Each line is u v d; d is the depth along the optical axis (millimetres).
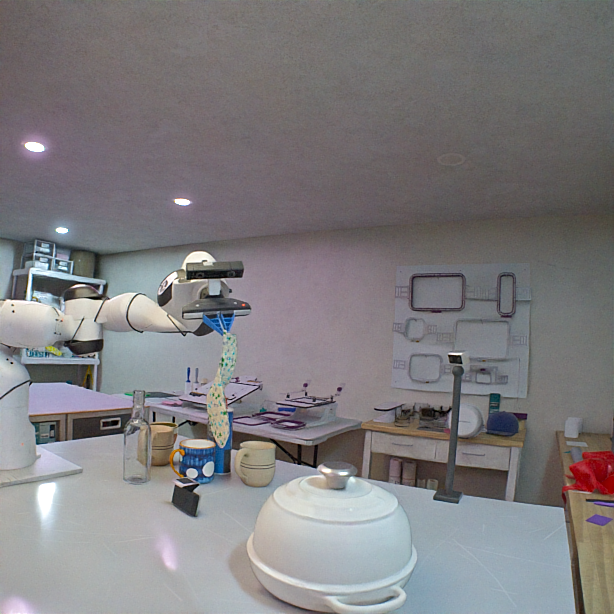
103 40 1071
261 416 2702
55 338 903
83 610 421
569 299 2324
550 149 1586
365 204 2542
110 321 1174
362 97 1382
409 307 2798
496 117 1410
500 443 2031
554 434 2294
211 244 3772
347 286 3068
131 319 1141
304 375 3177
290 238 3351
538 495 2295
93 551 569
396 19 980
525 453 2366
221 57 1184
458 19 949
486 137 1570
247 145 1815
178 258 3974
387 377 2857
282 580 480
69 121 1559
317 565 475
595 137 1423
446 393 2649
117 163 2023
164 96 1407
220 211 2843
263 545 524
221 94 1399
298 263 3292
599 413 2177
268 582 496
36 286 4166
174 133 1703
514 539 693
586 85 1123
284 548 497
